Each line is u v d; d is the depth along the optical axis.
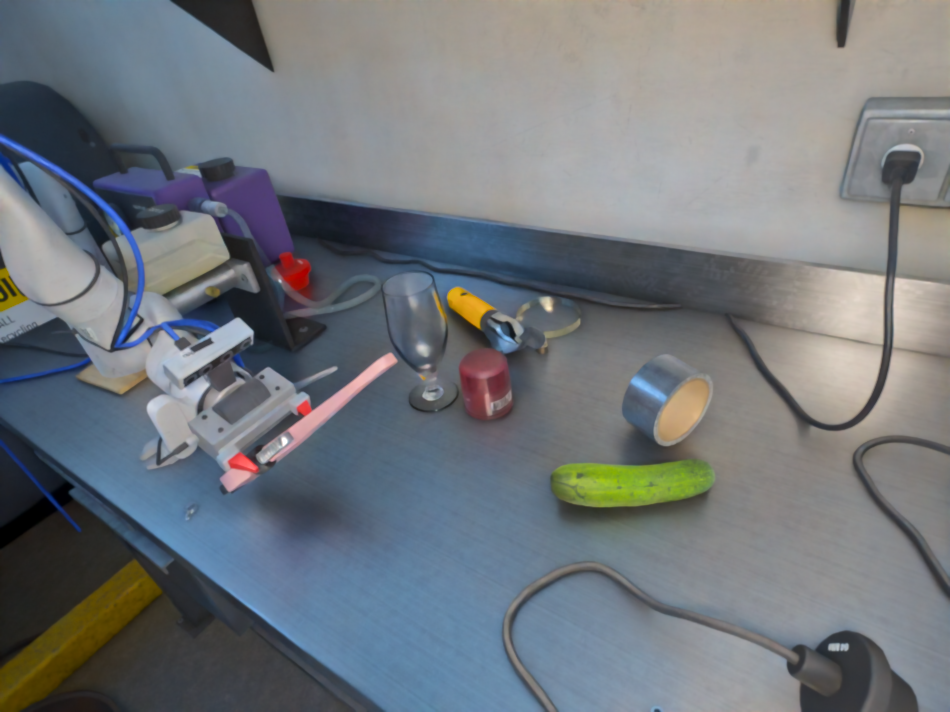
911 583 0.482
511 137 0.912
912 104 0.586
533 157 0.910
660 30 0.708
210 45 1.195
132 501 0.689
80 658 1.476
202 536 0.629
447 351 0.862
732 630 0.413
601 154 0.842
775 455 0.614
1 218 0.487
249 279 0.839
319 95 1.098
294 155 1.241
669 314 0.863
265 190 1.127
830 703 0.385
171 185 0.979
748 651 0.455
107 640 1.526
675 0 0.681
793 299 0.769
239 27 1.052
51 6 1.452
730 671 0.445
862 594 0.480
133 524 0.689
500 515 0.598
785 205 0.740
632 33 0.728
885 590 0.480
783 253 0.775
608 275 0.915
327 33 1.003
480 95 0.901
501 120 0.905
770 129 0.701
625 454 0.644
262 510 0.649
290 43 1.066
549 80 0.824
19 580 1.748
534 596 0.518
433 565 0.559
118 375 0.911
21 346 1.067
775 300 0.784
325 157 1.188
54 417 0.859
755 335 0.792
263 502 0.659
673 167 0.794
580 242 0.910
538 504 0.603
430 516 0.609
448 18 0.858
